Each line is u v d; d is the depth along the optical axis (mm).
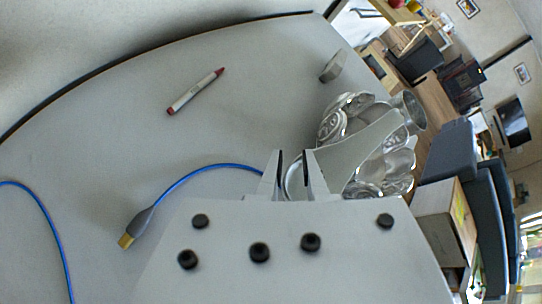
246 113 234
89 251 116
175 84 208
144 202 157
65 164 128
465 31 2859
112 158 154
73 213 119
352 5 428
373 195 195
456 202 1101
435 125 2349
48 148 121
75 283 96
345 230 58
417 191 1519
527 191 2337
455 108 3383
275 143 237
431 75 3204
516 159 2971
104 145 154
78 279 99
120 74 181
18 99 91
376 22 717
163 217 160
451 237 1085
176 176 178
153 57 206
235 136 219
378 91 385
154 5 165
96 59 161
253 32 290
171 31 220
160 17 186
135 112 178
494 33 2327
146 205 157
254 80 256
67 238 108
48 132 124
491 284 1178
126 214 145
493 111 3156
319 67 324
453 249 1103
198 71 226
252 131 230
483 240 1193
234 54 258
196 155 194
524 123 2481
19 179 92
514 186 2556
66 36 106
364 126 307
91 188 136
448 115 2885
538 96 1985
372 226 58
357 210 65
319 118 281
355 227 59
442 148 1651
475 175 1120
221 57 247
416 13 634
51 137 125
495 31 2284
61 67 125
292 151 243
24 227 82
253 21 301
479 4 2249
